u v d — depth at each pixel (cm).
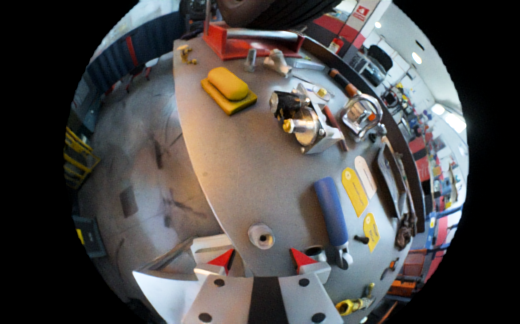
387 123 33.5
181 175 93.4
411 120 411.4
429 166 105.9
